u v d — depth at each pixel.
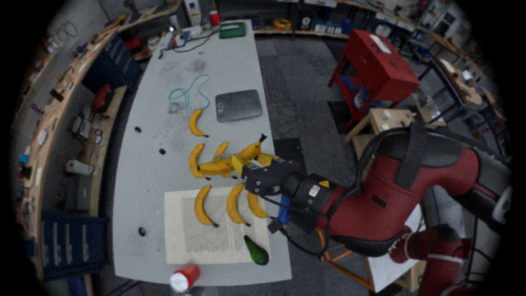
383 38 1.171
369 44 1.080
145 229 0.552
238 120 0.723
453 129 1.894
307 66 2.118
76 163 1.128
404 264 0.563
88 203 1.188
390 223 0.159
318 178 0.258
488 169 0.076
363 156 0.194
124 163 0.646
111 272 1.149
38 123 0.765
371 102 1.264
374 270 0.567
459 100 0.971
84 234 0.940
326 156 1.640
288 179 0.283
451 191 0.119
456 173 0.104
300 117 1.797
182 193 0.608
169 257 0.520
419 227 0.617
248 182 0.278
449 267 0.243
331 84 1.925
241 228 0.569
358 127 1.449
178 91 0.789
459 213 0.600
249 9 2.232
